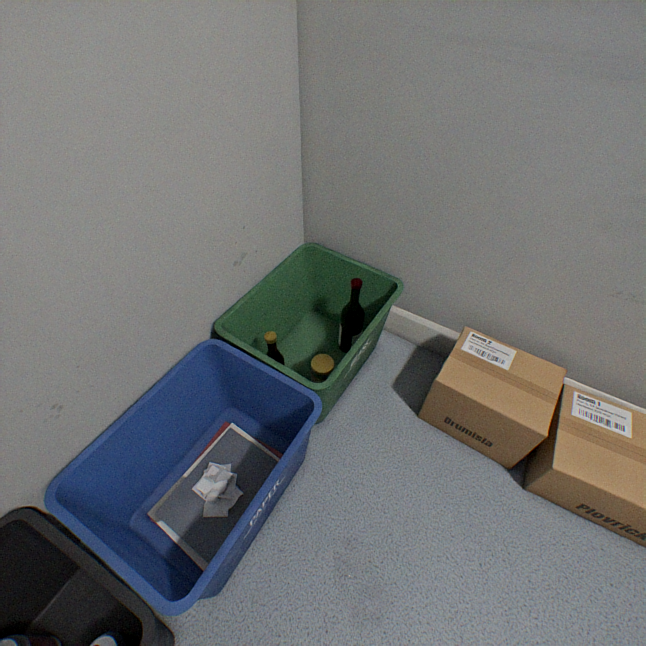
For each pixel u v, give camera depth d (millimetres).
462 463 1027
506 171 796
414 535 919
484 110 748
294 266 1170
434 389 977
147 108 622
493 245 915
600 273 834
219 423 1094
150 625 595
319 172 1045
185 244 807
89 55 527
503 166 793
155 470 952
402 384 1181
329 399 1009
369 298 1177
